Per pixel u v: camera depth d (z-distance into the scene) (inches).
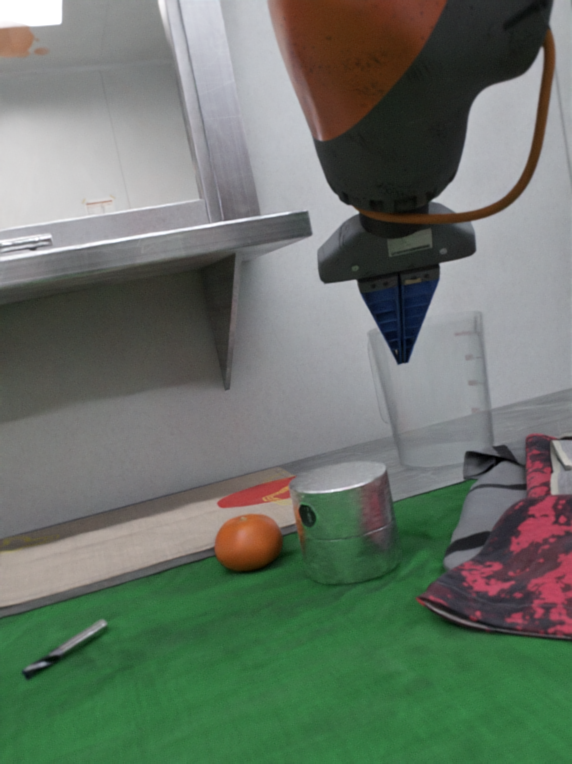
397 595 18.34
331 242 22.68
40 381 31.52
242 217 32.42
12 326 31.02
